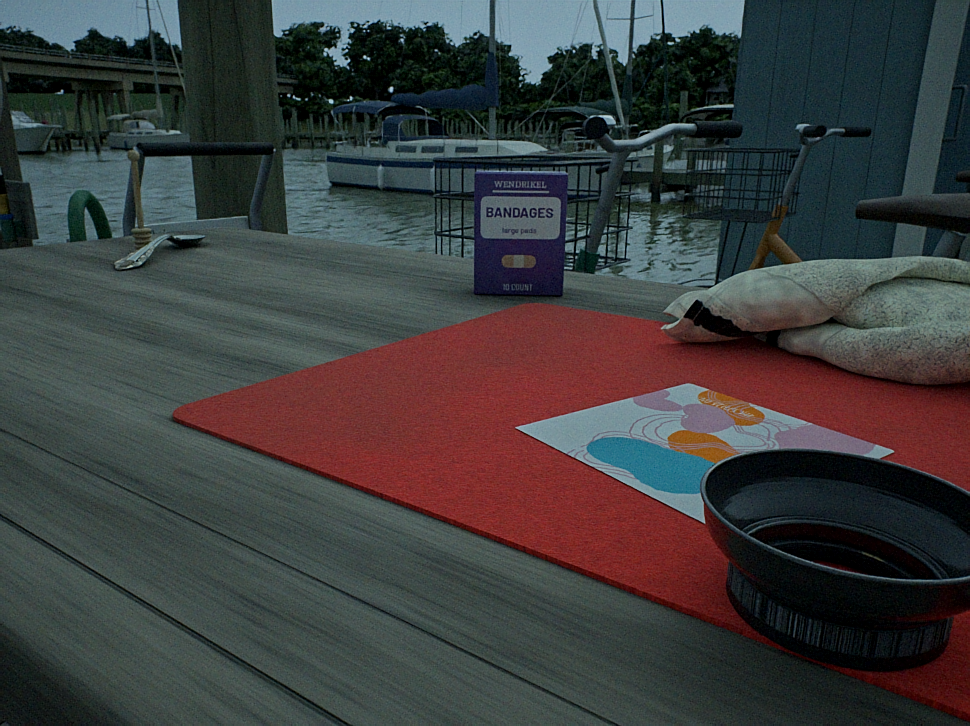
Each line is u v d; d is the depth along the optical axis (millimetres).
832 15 2859
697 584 240
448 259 858
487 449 339
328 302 635
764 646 215
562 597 236
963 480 315
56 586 239
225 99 2425
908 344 418
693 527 275
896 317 437
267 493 301
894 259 459
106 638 215
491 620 225
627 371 453
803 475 259
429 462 325
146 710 189
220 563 253
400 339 526
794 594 196
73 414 382
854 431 366
